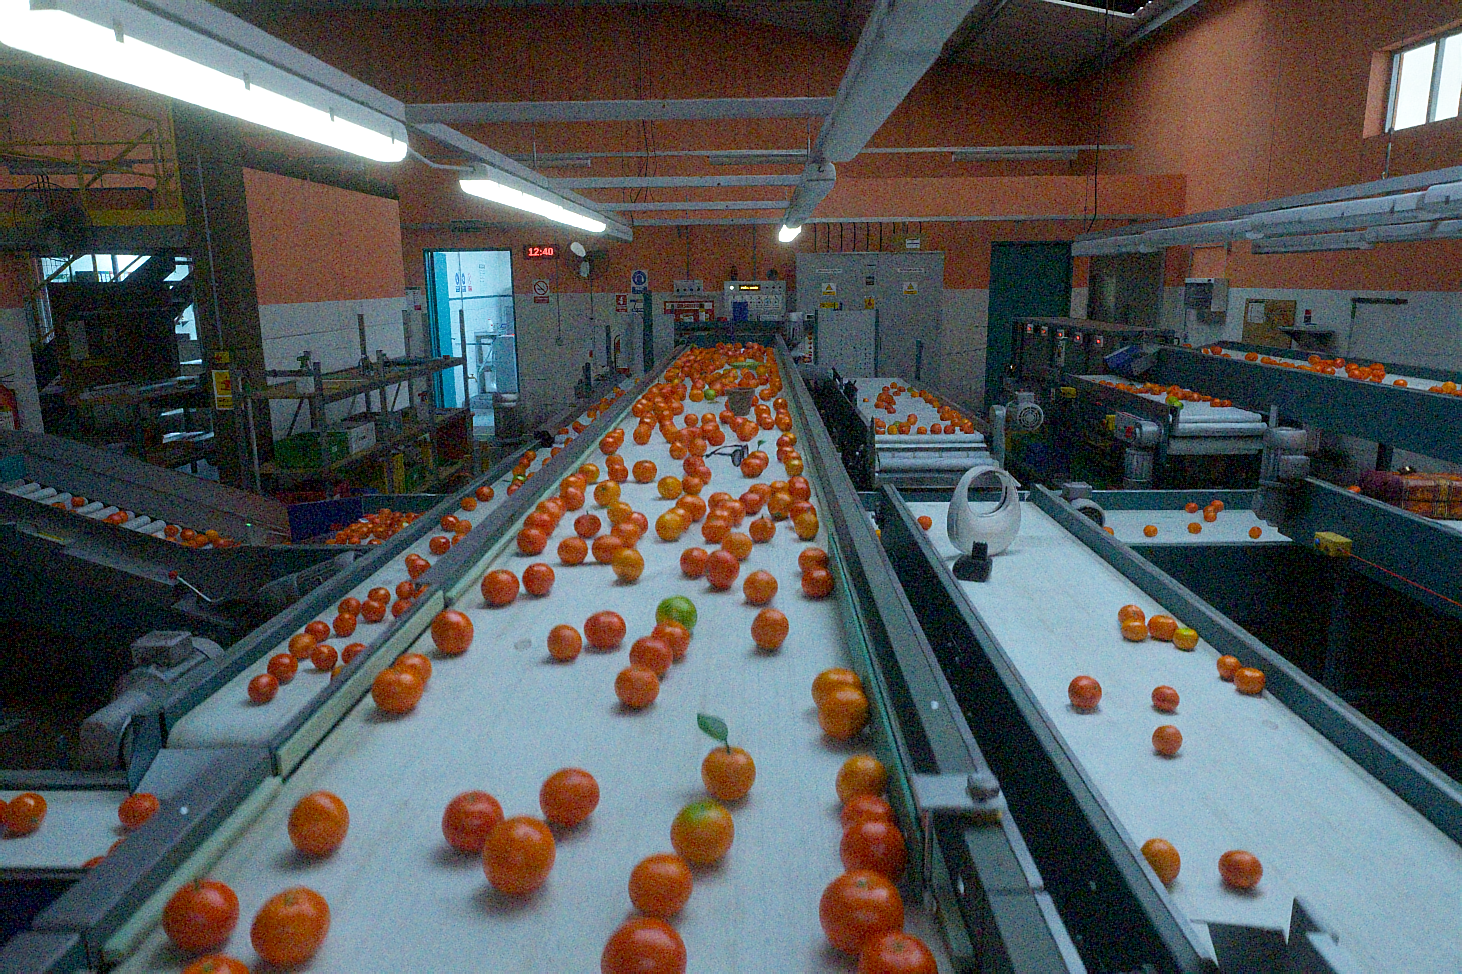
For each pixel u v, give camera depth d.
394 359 8.088
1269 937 0.983
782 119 15.051
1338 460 8.107
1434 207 3.252
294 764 1.016
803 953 0.732
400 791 0.972
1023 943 0.626
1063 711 1.882
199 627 3.940
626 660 1.300
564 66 14.967
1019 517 2.928
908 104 14.957
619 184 4.233
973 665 2.137
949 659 2.381
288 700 1.880
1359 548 3.175
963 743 0.894
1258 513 3.613
